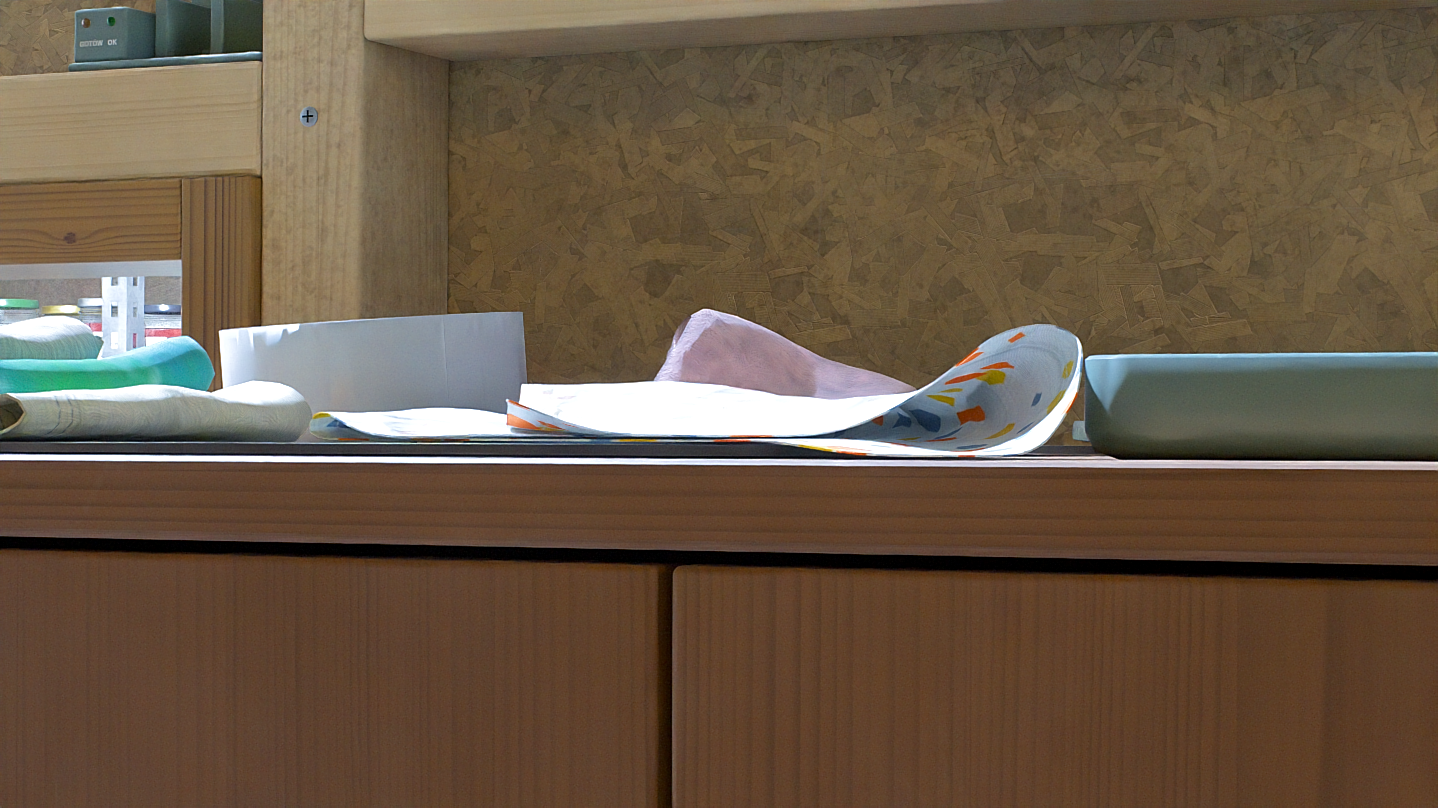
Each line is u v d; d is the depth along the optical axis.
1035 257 1.056
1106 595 0.534
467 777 0.588
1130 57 1.043
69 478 0.626
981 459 0.600
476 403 0.886
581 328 1.131
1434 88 0.998
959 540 0.544
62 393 0.687
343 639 0.600
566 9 1.057
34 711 0.632
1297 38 1.018
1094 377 0.607
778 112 1.098
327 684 0.602
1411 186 1.001
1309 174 1.016
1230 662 0.524
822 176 1.091
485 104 1.149
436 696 0.591
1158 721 0.530
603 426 0.675
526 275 1.141
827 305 1.089
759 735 0.562
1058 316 1.052
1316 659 0.518
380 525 0.595
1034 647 0.540
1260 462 0.534
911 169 1.076
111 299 3.510
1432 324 0.998
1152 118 1.039
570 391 0.746
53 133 1.149
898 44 1.079
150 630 0.620
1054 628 0.538
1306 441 0.588
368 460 0.597
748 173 1.103
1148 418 0.599
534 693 0.582
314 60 1.100
